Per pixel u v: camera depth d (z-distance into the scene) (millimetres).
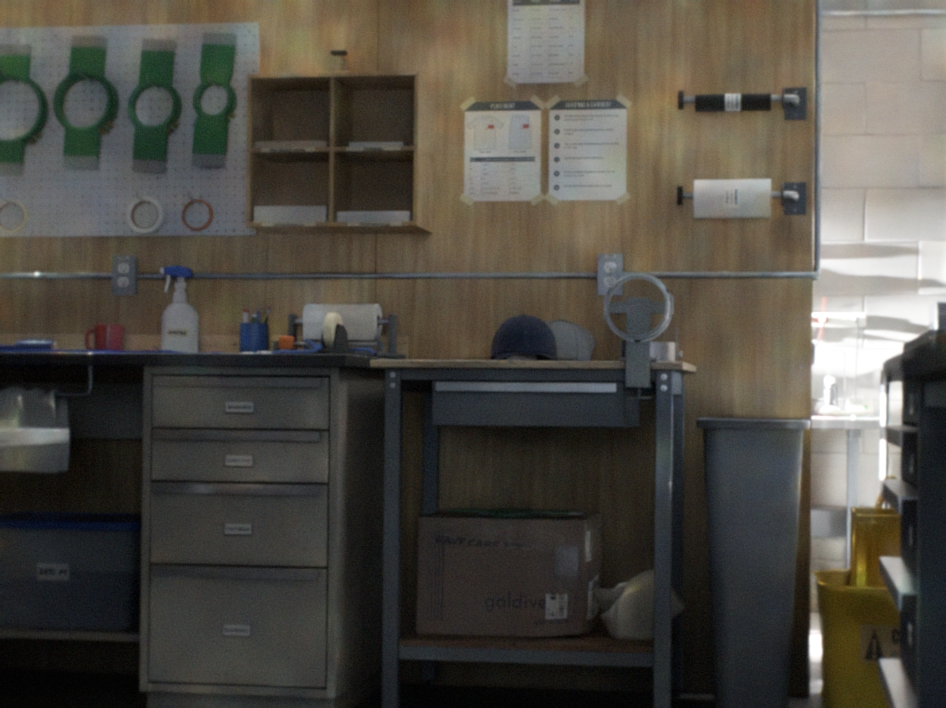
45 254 5551
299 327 5421
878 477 7253
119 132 5495
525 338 4802
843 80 7304
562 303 5299
